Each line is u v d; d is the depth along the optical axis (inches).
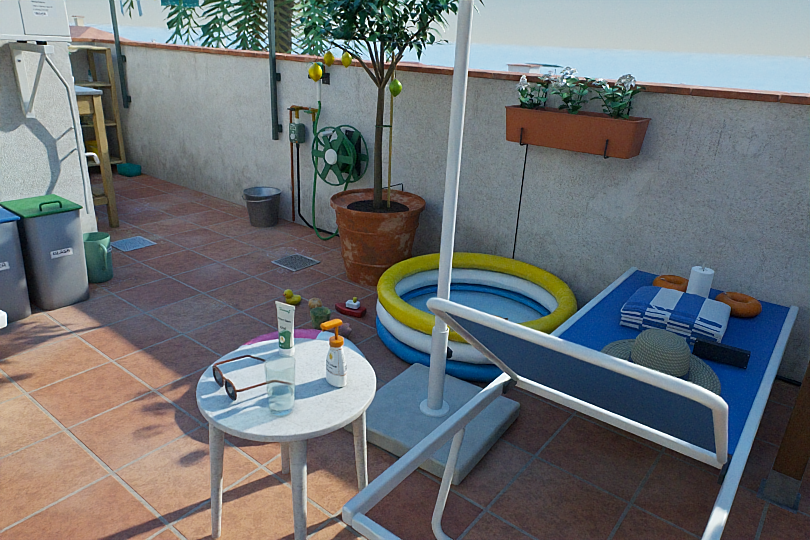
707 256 94.56
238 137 163.36
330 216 148.22
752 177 87.75
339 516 62.30
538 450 73.81
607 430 78.33
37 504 62.27
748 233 90.04
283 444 65.80
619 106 90.83
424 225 129.69
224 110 164.10
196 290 114.20
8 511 61.27
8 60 99.72
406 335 89.48
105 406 78.46
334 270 127.02
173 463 68.78
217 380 53.87
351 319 105.45
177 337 96.61
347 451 72.00
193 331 98.74
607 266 105.52
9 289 97.08
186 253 132.64
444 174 122.65
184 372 86.92
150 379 84.84
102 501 62.96
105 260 112.78
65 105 108.28
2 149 102.41
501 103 110.17
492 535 60.84
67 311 103.62
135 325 99.85
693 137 91.28
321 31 107.26
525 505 64.98
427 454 54.14
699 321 75.72
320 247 140.32
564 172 105.93
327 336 87.83
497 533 61.12
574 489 67.67
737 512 65.62
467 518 62.83
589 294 109.17
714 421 37.86
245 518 61.52
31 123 104.79
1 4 86.48
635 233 100.80
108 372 86.10
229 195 173.47
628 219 100.92
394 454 71.60
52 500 62.85
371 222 112.60
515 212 114.41
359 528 45.89
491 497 65.86
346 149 130.95
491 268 112.22
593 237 105.73
